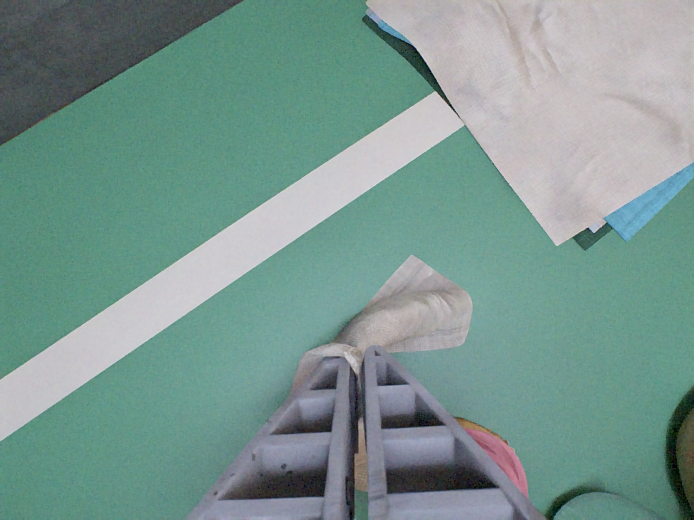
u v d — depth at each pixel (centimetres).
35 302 26.3
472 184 26.8
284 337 24.8
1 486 23.4
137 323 25.5
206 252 26.5
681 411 22.6
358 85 29.3
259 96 29.5
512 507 5.3
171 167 28.4
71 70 28.4
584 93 27.7
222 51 30.8
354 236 26.3
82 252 27.0
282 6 31.7
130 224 27.4
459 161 27.3
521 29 28.8
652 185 25.7
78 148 29.2
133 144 29.0
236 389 24.2
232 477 6.2
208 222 27.1
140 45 30.0
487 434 19.5
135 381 24.6
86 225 27.5
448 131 27.9
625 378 23.2
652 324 23.9
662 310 24.1
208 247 26.6
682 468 20.5
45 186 28.5
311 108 29.0
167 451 23.4
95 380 24.7
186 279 26.1
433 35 28.2
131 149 28.9
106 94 30.3
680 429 21.5
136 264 26.6
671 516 21.2
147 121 29.5
